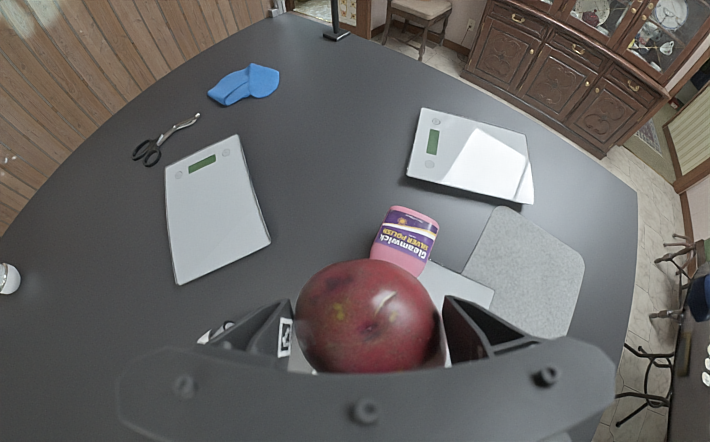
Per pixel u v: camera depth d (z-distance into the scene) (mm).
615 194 400
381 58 590
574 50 1252
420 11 1740
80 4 245
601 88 1290
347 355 78
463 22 2035
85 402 113
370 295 94
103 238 273
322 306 92
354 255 320
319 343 81
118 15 339
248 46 613
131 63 431
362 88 517
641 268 1090
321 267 307
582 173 426
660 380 631
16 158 217
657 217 1321
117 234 284
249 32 666
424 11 1731
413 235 277
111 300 222
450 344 91
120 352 183
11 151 202
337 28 624
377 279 102
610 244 336
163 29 463
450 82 552
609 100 1296
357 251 324
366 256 321
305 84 516
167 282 262
